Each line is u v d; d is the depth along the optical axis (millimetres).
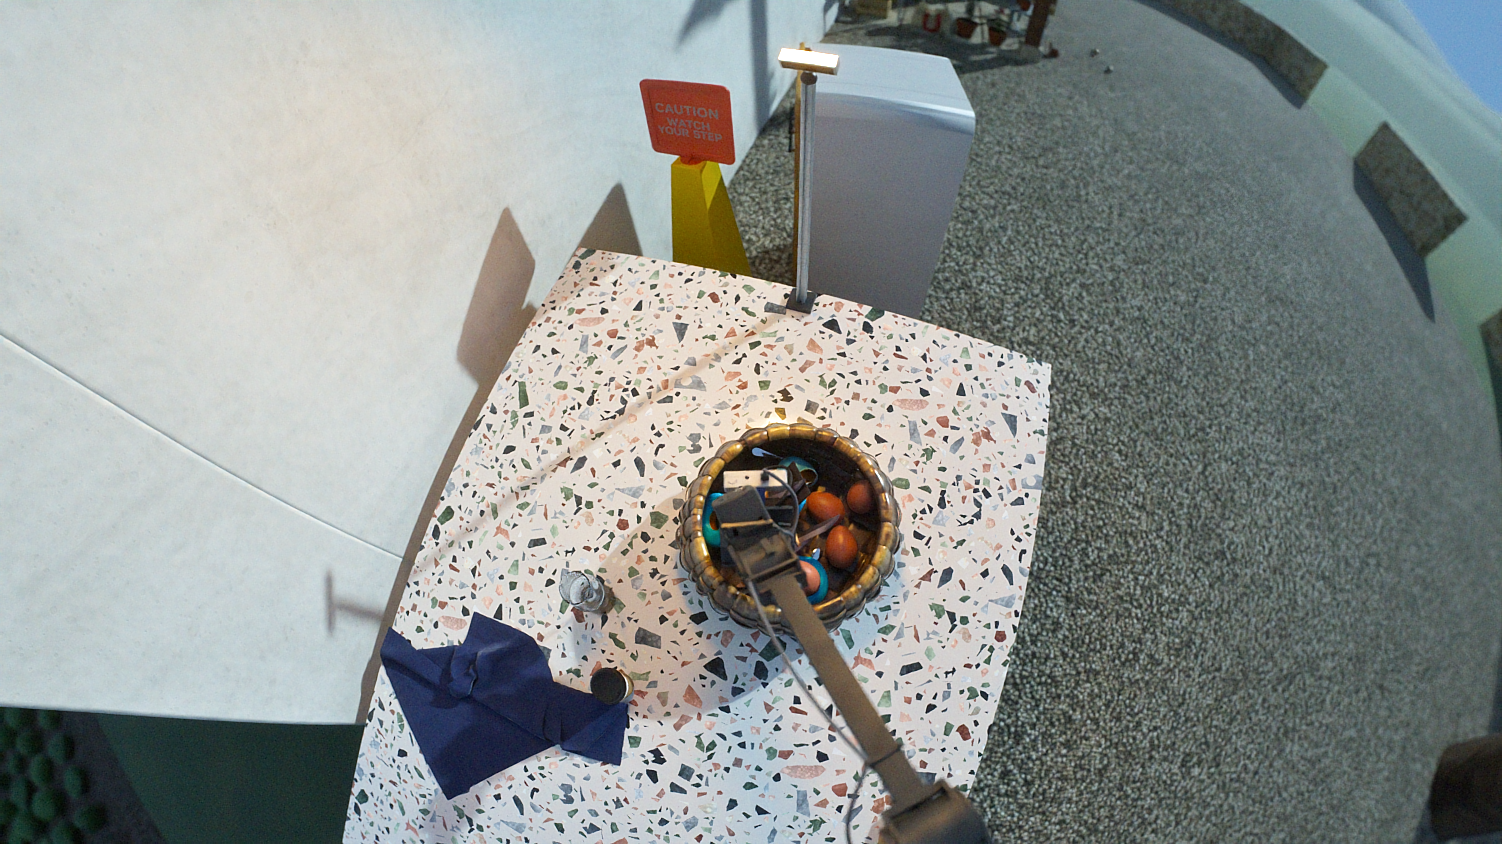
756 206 2615
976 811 364
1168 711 1562
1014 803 1497
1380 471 1889
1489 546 1478
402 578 1086
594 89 1263
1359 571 1652
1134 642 1702
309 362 693
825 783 835
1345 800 1130
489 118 930
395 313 893
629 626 960
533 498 1063
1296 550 1765
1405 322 2514
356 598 918
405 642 928
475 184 990
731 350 1188
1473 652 1197
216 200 389
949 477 1060
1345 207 3294
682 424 1120
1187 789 1397
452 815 781
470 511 1053
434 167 841
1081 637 1735
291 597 712
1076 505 1946
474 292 1137
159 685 371
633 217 1826
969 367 1160
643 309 1243
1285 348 2284
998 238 2523
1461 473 1795
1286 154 3599
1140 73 3873
